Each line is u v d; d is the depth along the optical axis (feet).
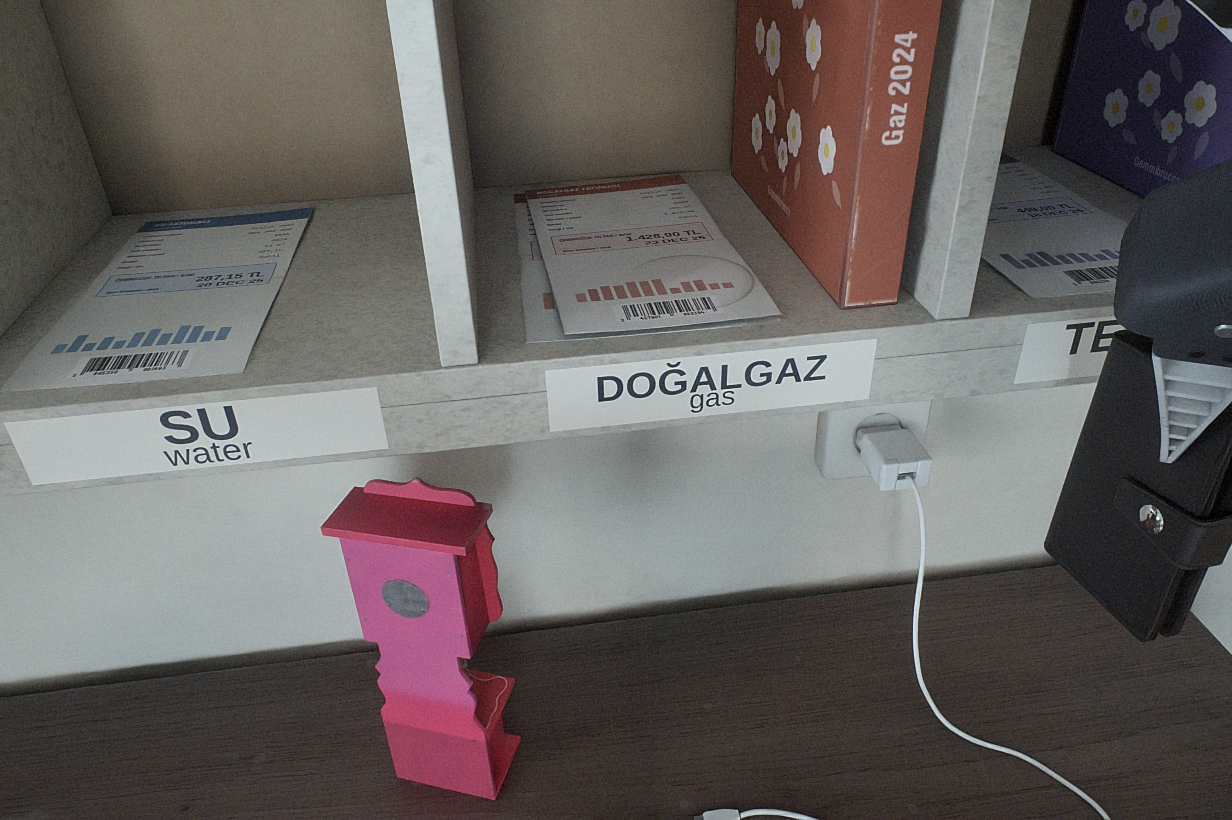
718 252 1.555
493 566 1.858
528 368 1.288
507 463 2.325
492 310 1.424
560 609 2.620
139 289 1.529
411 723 2.035
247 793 2.145
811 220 1.470
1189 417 1.062
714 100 1.893
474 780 2.088
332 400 1.270
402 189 1.901
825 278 1.435
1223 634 3.115
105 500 2.217
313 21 1.710
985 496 2.619
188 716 2.340
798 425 2.390
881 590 2.646
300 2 1.691
